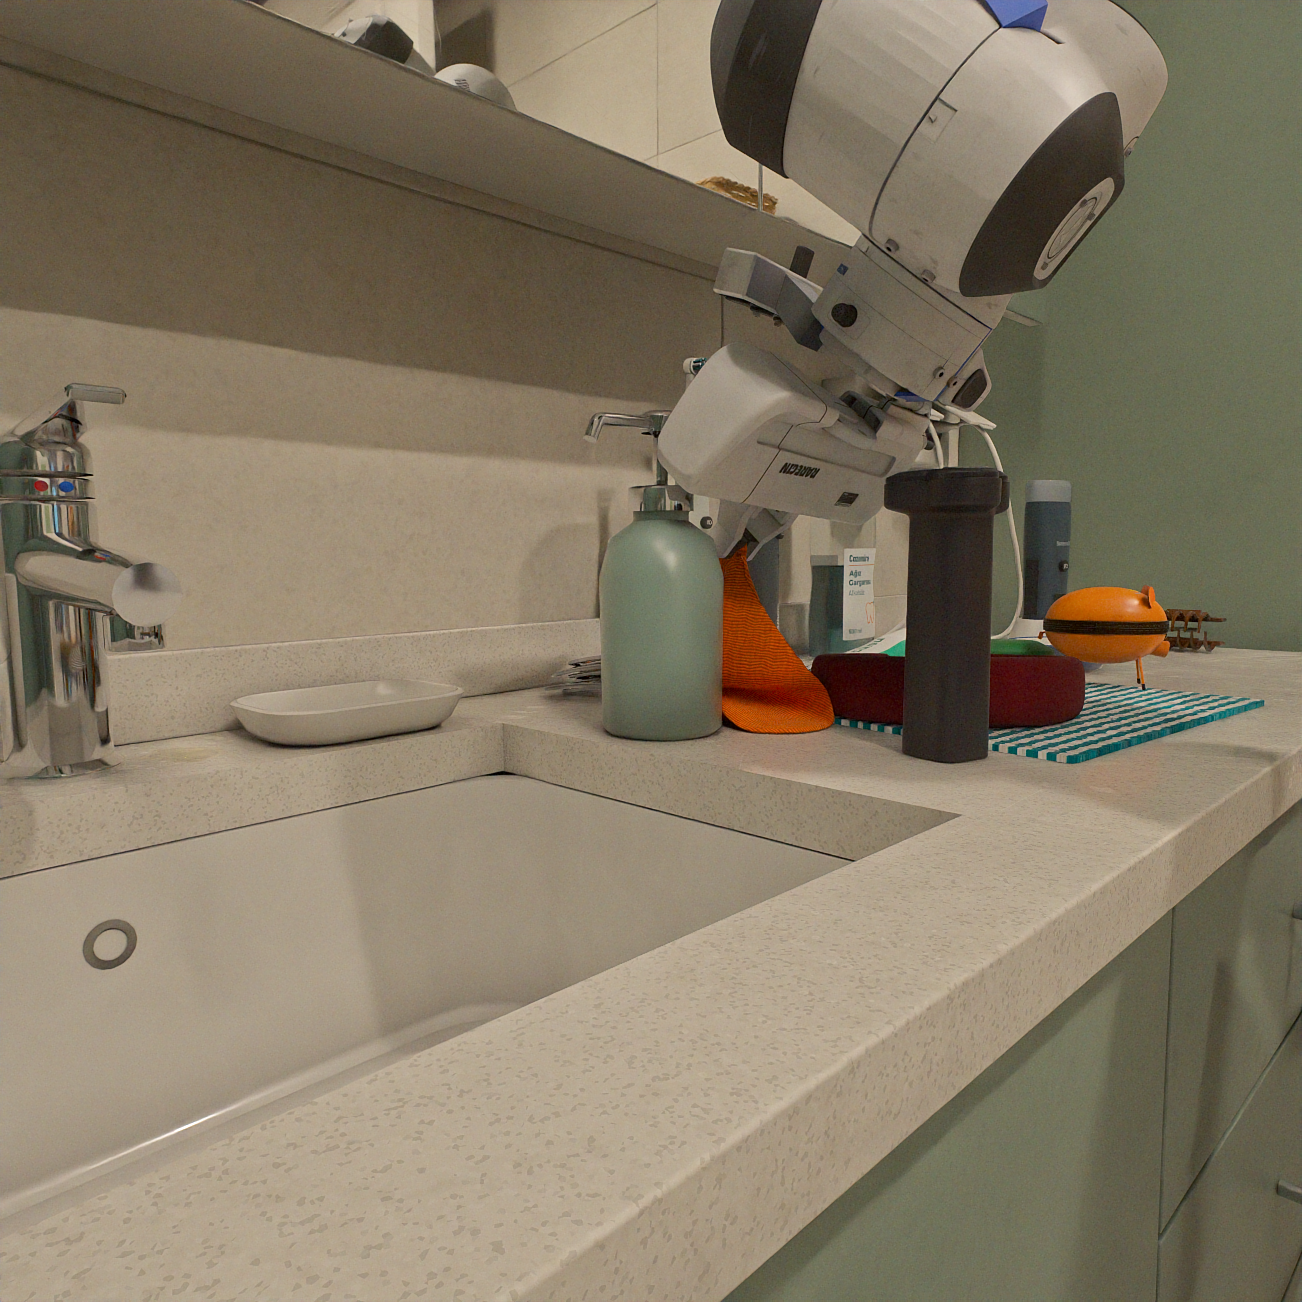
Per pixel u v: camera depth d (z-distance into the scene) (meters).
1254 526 1.009
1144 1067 0.389
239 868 0.477
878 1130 0.212
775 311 0.571
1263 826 0.457
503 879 0.571
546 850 0.562
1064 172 0.375
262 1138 0.175
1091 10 0.426
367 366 0.634
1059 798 0.405
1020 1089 0.299
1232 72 0.992
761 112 0.415
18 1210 0.403
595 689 0.729
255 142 0.575
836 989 0.232
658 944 0.499
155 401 0.544
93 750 0.458
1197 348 1.032
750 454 0.514
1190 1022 0.434
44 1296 0.140
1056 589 0.939
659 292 0.823
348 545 0.633
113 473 0.531
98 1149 0.430
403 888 0.541
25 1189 0.409
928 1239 0.260
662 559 0.518
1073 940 0.289
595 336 0.775
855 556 0.891
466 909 0.566
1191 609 1.056
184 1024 0.457
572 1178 0.163
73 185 0.509
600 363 0.781
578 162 0.635
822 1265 0.222
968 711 0.471
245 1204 0.158
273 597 0.600
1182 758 0.480
